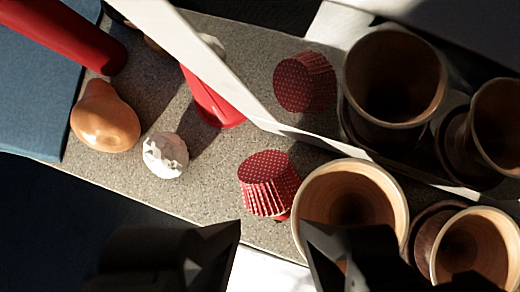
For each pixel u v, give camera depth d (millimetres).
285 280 399
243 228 265
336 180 199
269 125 222
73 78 242
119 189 252
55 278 1034
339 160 178
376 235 82
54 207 1037
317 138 219
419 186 281
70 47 195
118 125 211
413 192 281
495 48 53
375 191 208
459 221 204
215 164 263
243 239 265
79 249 1049
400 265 76
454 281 72
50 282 1031
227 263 98
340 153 256
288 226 270
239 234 122
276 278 398
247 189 201
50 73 238
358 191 223
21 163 1020
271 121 204
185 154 239
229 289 391
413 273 72
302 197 178
